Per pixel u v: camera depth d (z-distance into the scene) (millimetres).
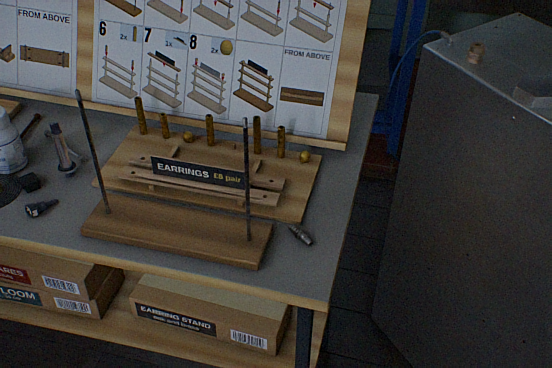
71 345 1619
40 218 886
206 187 902
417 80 1163
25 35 1072
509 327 1185
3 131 917
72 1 1038
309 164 964
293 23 960
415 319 1473
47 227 873
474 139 1085
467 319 1291
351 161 982
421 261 1362
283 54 975
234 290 807
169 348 1356
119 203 886
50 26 1058
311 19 952
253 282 795
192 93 1025
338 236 857
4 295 1438
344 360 1578
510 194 1057
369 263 1822
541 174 985
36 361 1585
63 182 945
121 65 1044
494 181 1079
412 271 1409
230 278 800
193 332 1380
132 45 1031
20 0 1060
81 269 1332
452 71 1075
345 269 1809
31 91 1089
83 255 844
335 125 981
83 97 1074
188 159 974
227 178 890
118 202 887
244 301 1356
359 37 942
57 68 1073
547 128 944
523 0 2352
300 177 940
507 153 1031
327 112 979
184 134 999
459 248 1229
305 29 958
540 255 1049
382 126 2112
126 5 1018
